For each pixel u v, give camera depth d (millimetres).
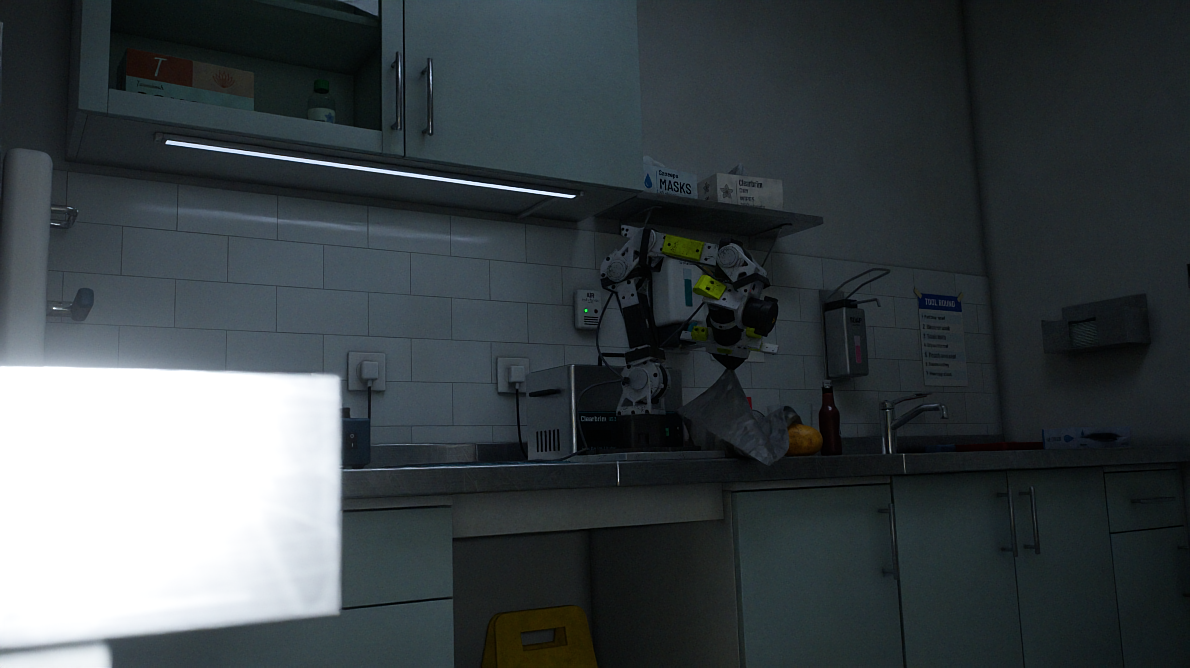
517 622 1954
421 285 2278
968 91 3472
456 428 2275
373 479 1533
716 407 2006
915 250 3209
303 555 180
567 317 2473
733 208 2555
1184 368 2809
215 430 175
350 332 2175
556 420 2084
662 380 1953
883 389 3032
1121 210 2988
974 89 3463
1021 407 3249
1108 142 3033
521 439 2359
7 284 885
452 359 2294
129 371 169
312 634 1490
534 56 2166
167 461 170
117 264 1946
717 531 1996
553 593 2355
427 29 2037
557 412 2082
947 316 3232
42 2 1947
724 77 2873
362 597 1537
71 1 1975
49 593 158
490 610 2265
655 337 2005
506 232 2415
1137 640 2580
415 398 2233
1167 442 2840
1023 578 2373
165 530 168
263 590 175
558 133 2171
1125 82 2995
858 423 2956
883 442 2916
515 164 2103
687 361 2651
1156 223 2895
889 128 3224
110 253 1942
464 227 2357
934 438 3115
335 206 2196
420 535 1600
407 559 1583
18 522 157
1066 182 3147
